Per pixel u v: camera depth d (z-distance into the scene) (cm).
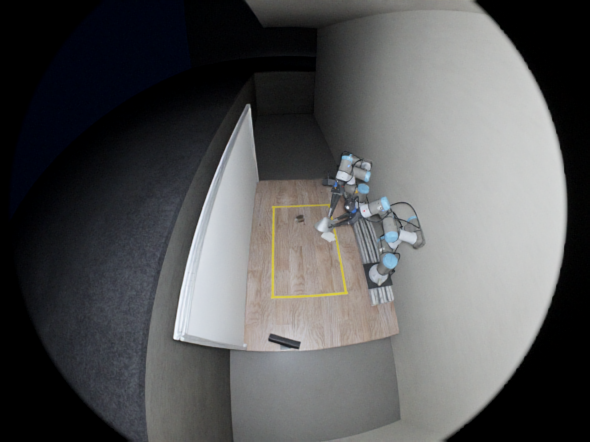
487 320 46.6
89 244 69.6
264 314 102.0
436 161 95.3
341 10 117.3
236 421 90.0
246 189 128.7
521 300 29.7
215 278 62.7
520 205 37.3
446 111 76.7
